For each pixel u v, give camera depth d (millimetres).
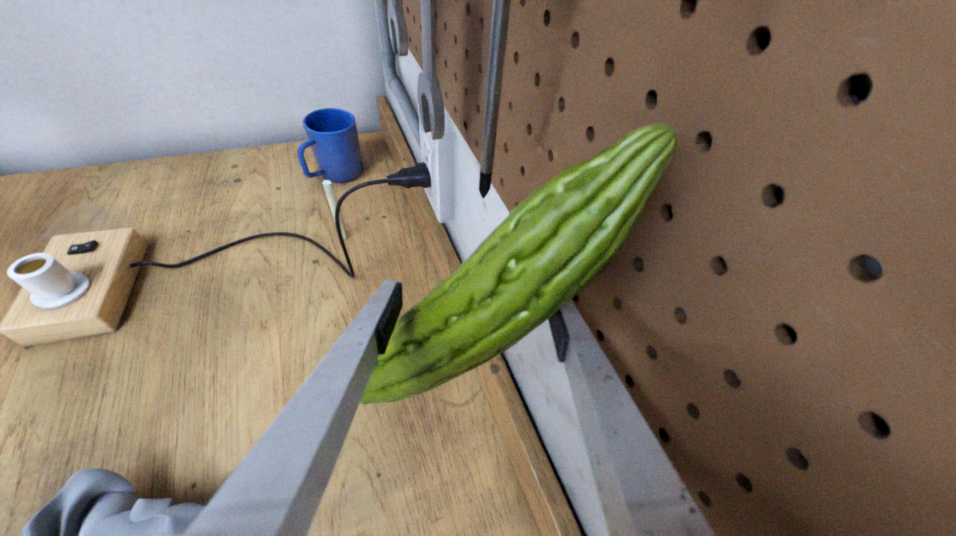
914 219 74
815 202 89
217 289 516
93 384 424
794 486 111
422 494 384
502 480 398
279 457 79
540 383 334
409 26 397
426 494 384
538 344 317
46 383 421
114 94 612
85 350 448
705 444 141
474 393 455
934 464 80
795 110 88
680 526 72
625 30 129
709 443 139
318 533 357
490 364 403
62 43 550
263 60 651
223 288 518
